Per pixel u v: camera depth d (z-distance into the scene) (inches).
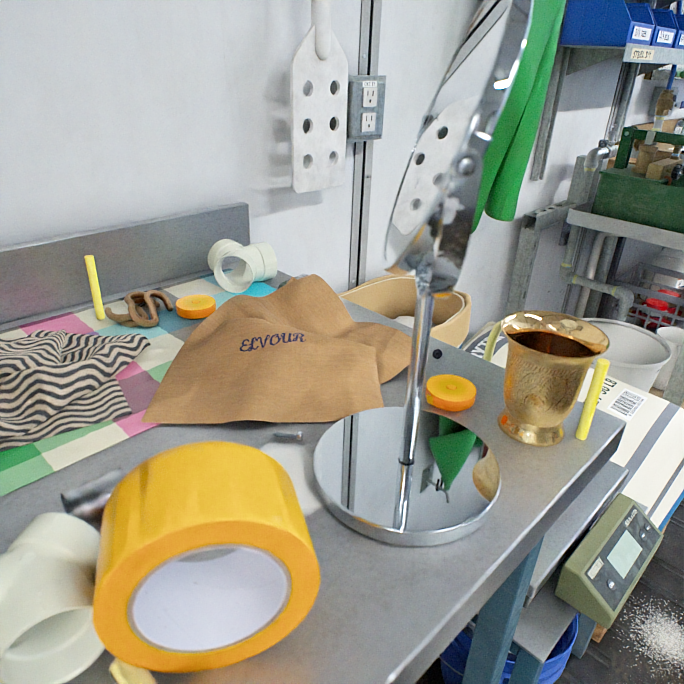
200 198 32.32
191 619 12.10
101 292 28.88
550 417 18.58
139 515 10.40
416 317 14.90
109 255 28.46
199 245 32.15
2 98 23.58
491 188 49.84
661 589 53.68
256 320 23.33
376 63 38.21
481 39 11.45
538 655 29.50
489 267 61.58
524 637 30.41
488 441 19.39
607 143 61.46
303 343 22.42
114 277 29.10
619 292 63.14
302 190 34.43
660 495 44.49
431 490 16.27
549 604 32.31
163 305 28.31
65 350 23.71
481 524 15.72
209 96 30.39
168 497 10.51
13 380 19.82
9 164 24.68
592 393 18.74
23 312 26.40
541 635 30.54
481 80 10.02
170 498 10.47
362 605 13.48
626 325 70.91
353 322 26.95
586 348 18.82
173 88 28.78
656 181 50.62
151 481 11.05
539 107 45.60
